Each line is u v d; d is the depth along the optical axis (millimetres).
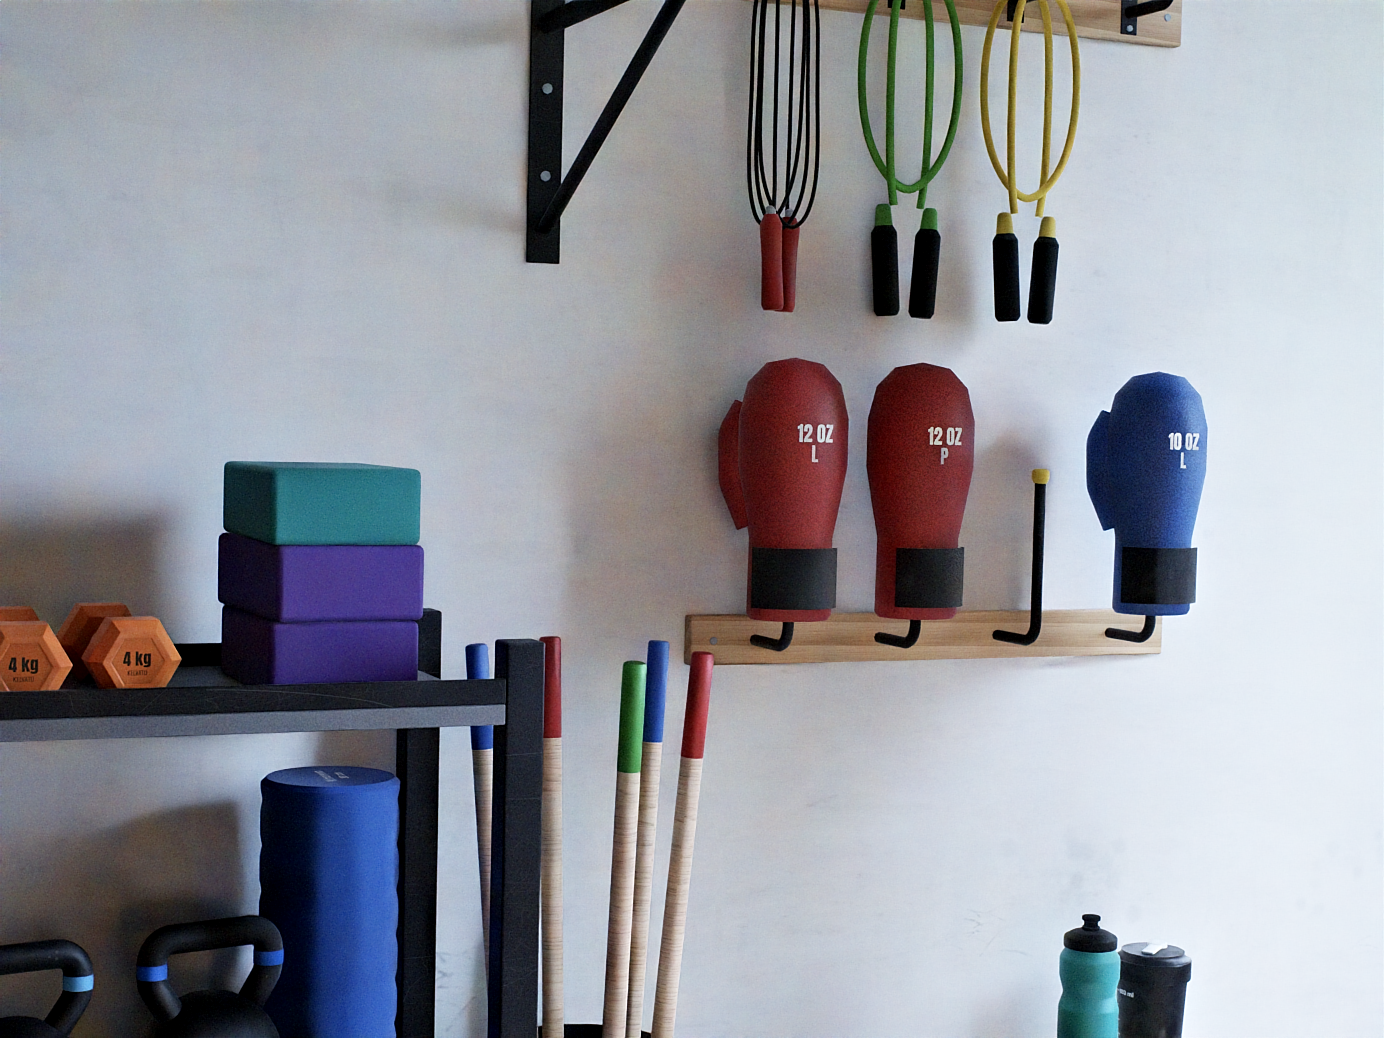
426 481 2504
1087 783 2891
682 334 2622
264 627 2133
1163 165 2886
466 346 2514
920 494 2585
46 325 2326
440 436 2508
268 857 2316
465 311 2512
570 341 2565
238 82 2393
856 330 2716
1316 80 2979
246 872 2445
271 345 2424
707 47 2614
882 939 2779
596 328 2577
